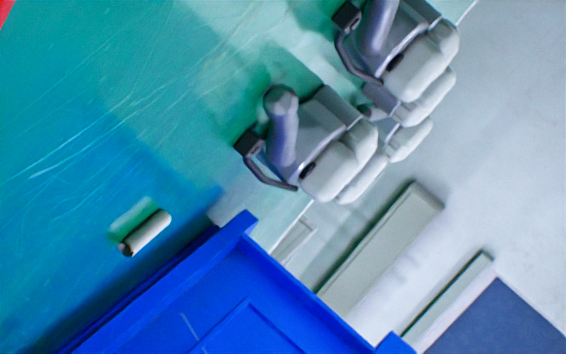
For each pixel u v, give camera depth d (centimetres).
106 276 51.5
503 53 312.9
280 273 65.8
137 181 42.8
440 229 334.5
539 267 327.8
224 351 60.3
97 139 34.5
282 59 48.5
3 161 29.0
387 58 55.4
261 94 50.3
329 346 64.9
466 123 322.3
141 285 60.9
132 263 54.5
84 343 54.5
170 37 33.0
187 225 59.6
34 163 31.2
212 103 43.6
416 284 342.3
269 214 87.2
